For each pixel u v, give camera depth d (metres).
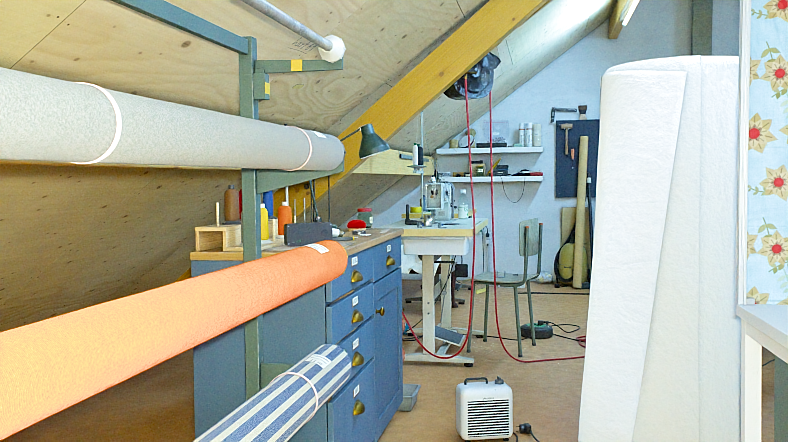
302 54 2.834
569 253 7.474
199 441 1.265
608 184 2.921
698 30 7.361
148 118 0.998
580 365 4.329
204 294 1.175
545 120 7.773
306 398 1.630
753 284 1.968
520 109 7.816
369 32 3.118
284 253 1.635
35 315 3.624
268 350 2.320
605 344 2.918
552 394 3.755
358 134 4.016
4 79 0.749
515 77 7.007
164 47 2.091
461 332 5.116
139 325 0.976
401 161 6.164
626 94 2.882
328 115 3.855
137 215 3.267
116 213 3.065
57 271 3.240
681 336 2.823
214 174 3.468
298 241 2.479
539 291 7.172
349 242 2.605
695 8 7.357
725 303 2.828
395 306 3.293
